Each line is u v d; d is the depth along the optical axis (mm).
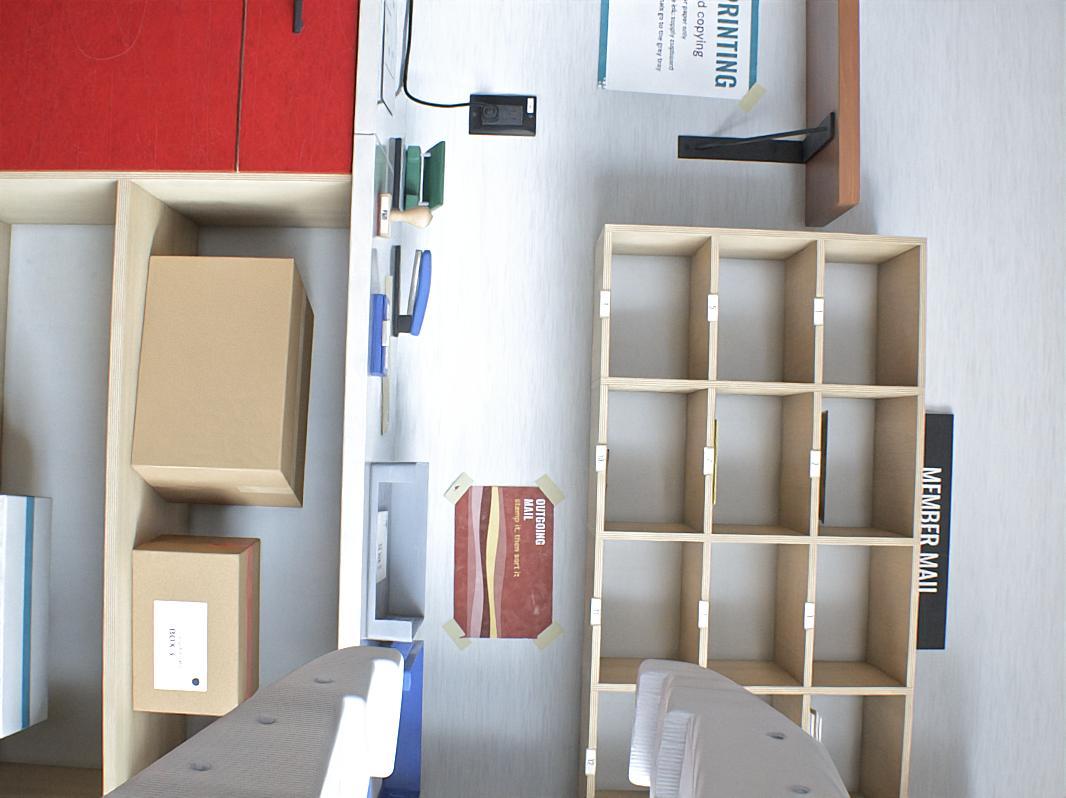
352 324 2190
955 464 2764
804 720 2449
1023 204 2770
